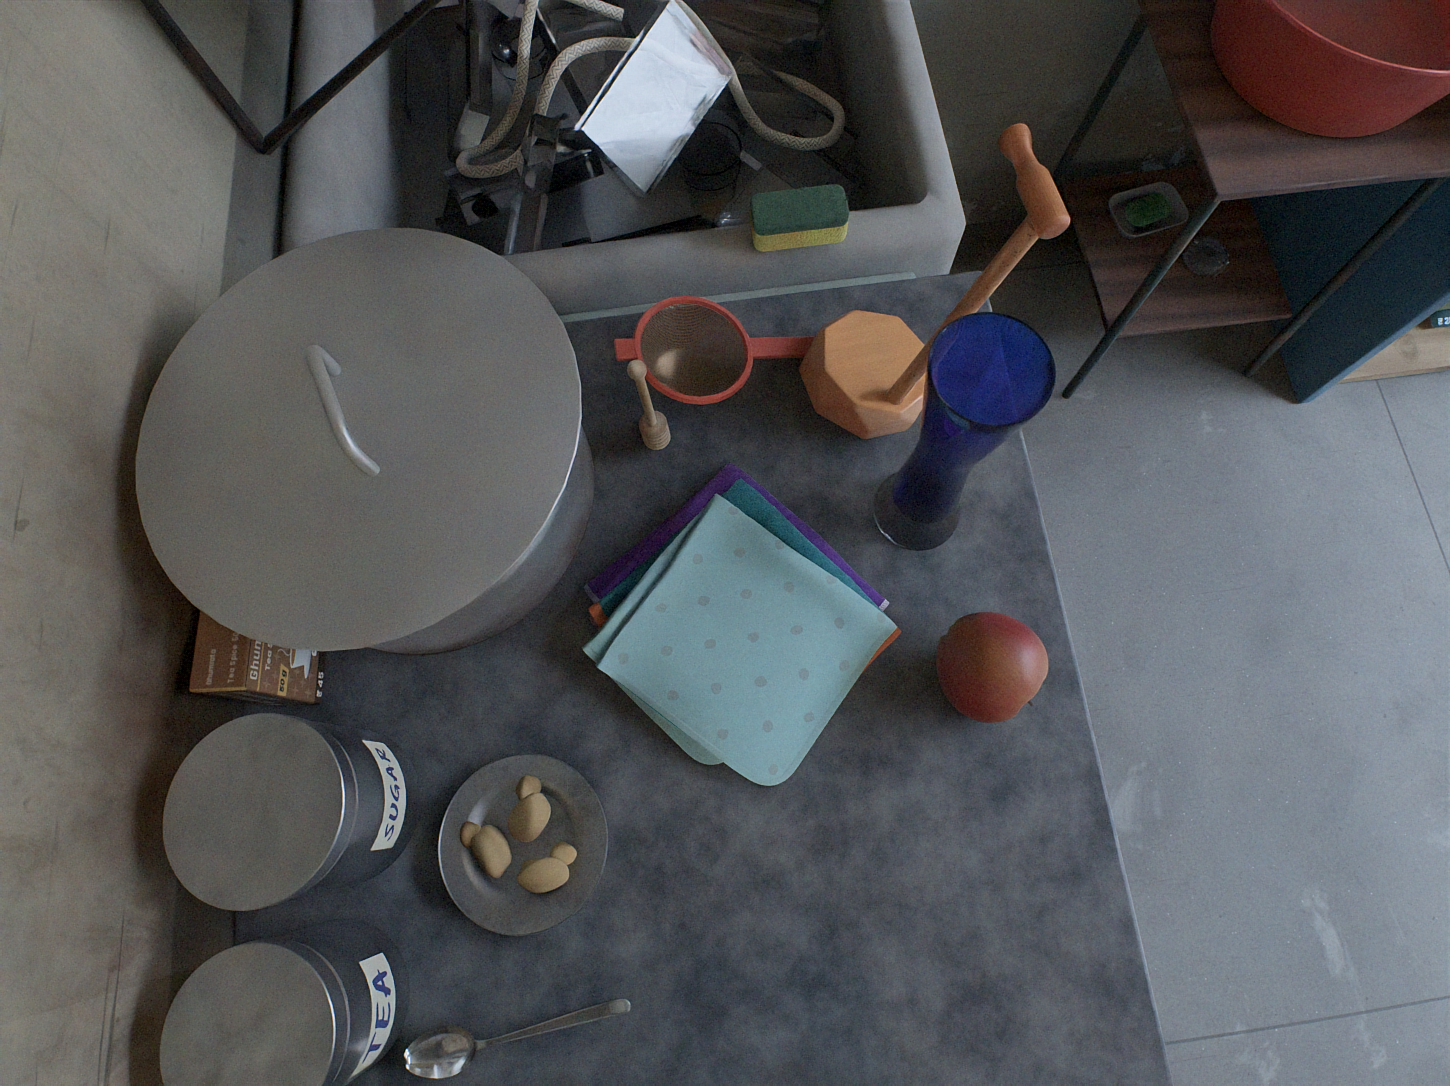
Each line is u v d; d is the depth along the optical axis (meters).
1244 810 1.257
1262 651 1.327
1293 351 1.446
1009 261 0.424
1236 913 1.214
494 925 0.502
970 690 0.488
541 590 0.536
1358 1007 1.170
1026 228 0.404
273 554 0.440
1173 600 1.357
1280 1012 1.173
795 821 0.524
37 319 0.426
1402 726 1.283
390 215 0.838
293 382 0.470
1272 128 0.957
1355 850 1.233
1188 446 1.436
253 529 0.445
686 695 0.525
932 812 0.523
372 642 0.426
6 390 0.401
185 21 0.588
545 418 0.459
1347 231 1.286
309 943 0.444
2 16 0.418
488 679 0.559
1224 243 1.347
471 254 0.493
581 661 0.560
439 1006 0.500
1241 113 0.965
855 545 0.577
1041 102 1.308
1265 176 0.938
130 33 0.525
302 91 0.718
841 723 0.541
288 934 0.458
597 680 0.556
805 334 0.627
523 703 0.553
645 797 0.532
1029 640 0.491
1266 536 1.383
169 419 0.468
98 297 0.472
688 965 0.502
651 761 0.539
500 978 0.504
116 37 0.510
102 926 0.419
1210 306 1.313
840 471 0.593
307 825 0.431
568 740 0.545
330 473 0.452
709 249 0.653
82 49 0.479
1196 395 1.464
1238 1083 1.148
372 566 0.436
